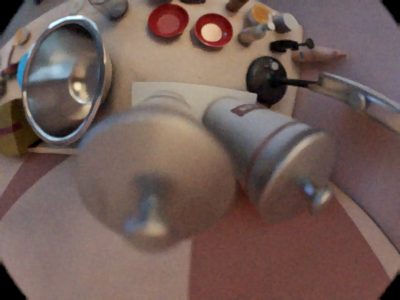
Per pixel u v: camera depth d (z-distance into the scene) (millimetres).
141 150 56
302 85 224
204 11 239
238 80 335
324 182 107
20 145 130
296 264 101
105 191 60
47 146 217
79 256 79
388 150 107
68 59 190
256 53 309
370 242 80
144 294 71
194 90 253
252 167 109
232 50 297
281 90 344
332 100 255
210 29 261
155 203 64
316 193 81
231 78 329
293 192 93
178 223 79
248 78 323
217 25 257
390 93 84
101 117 299
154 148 57
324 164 91
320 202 74
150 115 53
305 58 279
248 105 175
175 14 226
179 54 281
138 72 279
